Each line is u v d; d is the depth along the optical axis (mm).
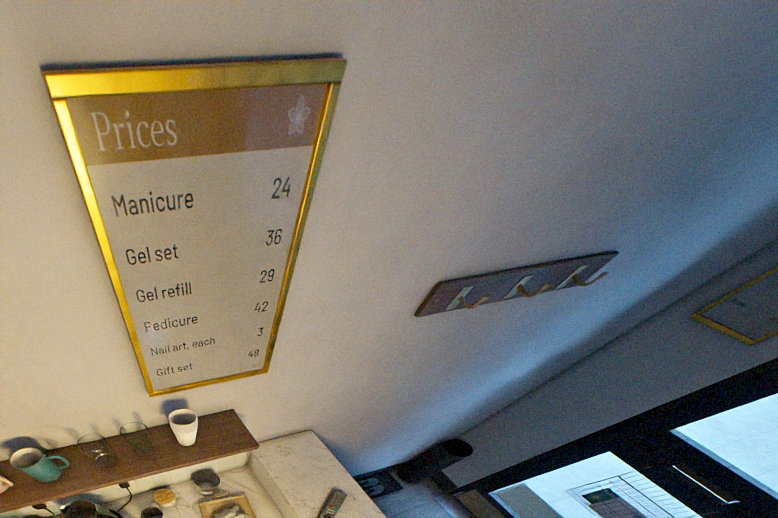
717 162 546
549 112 393
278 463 1053
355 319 649
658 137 469
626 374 1208
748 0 347
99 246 380
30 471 644
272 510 1180
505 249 590
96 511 940
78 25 240
